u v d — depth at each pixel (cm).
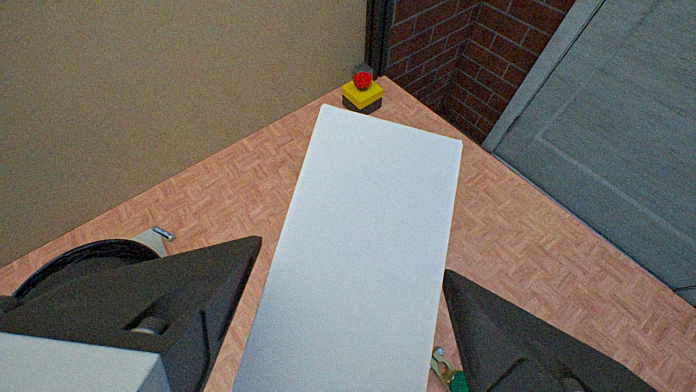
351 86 59.7
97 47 34.6
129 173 49.1
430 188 11.0
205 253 8.6
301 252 10.0
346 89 59.2
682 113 80.9
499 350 7.5
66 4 30.5
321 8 50.0
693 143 82.4
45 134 37.5
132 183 50.9
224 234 48.8
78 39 33.1
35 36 30.7
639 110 88.4
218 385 37.6
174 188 53.9
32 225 44.9
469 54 125.3
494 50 114.9
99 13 32.6
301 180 10.7
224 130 55.4
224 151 58.3
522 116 120.8
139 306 5.7
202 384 7.0
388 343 9.4
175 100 45.2
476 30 116.6
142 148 47.4
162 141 48.8
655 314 40.7
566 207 127.4
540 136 120.1
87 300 5.6
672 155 87.8
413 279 10.0
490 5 106.7
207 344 6.9
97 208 50.0
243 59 47.6
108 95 38.9
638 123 90.4
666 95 81.6
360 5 54.8
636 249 111.9
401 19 88.4
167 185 54.3
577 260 45.0
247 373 8.9
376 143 11.3
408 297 9.9
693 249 96.1
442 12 98.3
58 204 45.2
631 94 87.9
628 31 80.2
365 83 56.4
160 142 48.7
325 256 10.0
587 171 111.3
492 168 54.5
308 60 56.3
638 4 75.7
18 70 31.7
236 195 52.8
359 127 11.5
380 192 10.8
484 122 138.9
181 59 41.5
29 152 37.8
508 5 101.6
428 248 10.4
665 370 37.3
